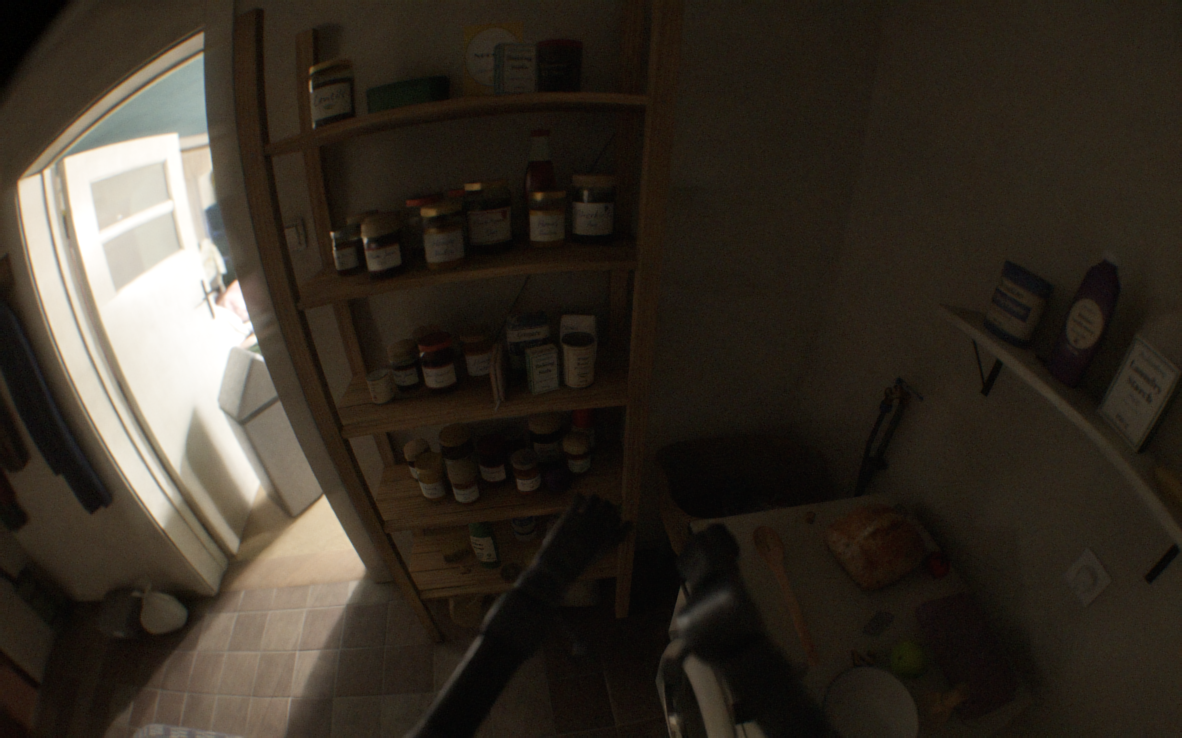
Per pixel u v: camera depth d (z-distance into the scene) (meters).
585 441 1.199
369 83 0.582
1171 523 0.277
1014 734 0.673
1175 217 0.218
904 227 0.861
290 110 0.551
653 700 1.430
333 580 1.656
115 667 1.081
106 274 0.709
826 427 1.372
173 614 1.289
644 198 0.678
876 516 0.767
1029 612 0.674
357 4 0.424
